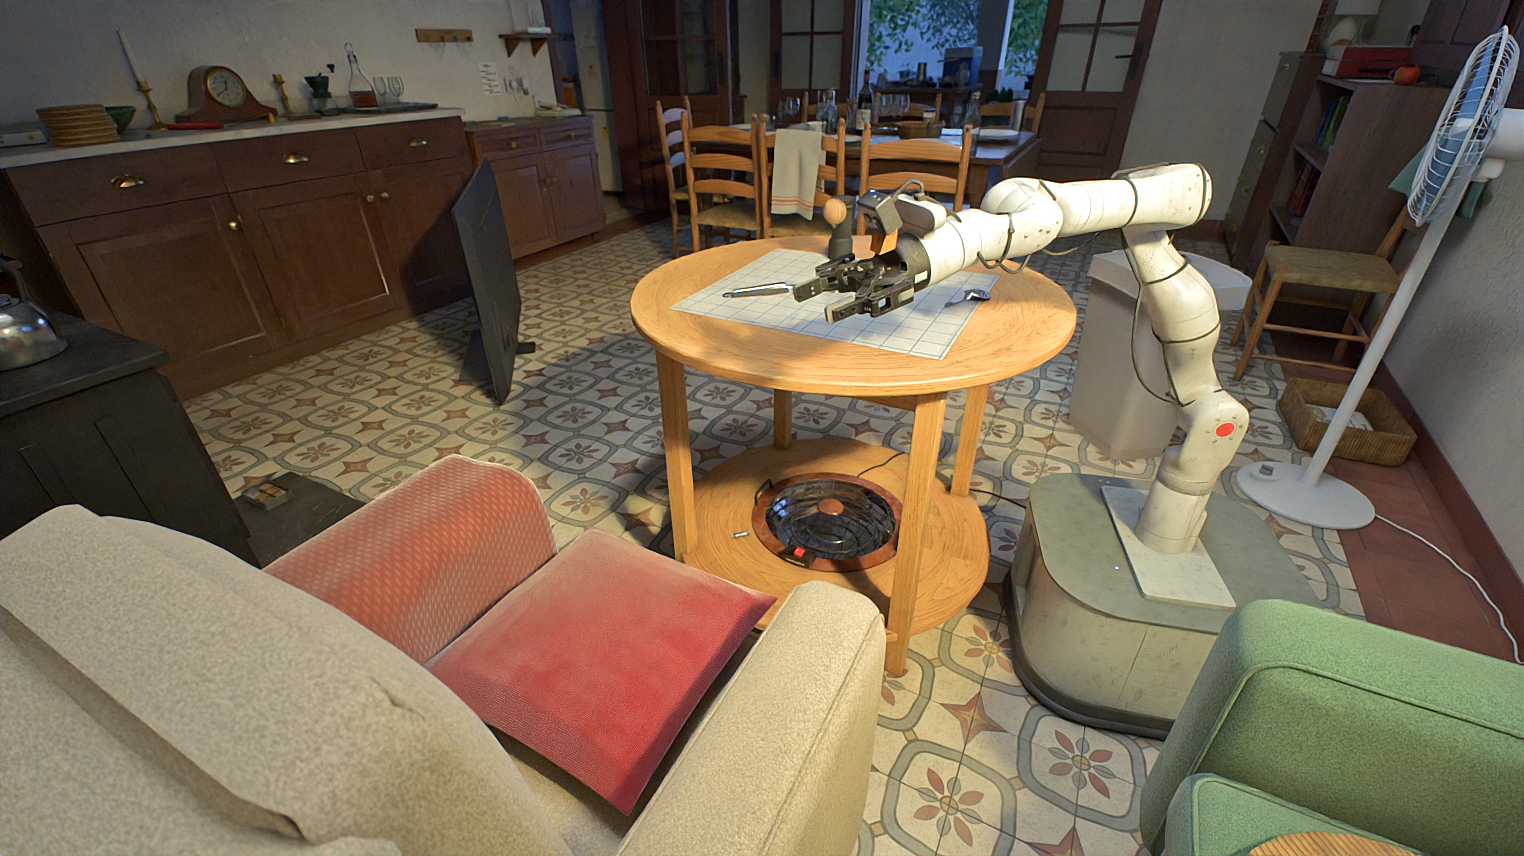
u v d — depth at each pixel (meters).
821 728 0.661
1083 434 2.250
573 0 5.320
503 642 0.836
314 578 0.816
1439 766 0.680
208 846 0.332
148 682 0.375
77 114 2.134
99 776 0.365
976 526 1.650
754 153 2.969
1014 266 1.482
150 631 0.403
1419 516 1.856
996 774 1.226
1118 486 1.495
